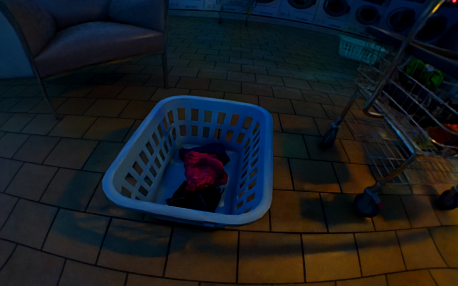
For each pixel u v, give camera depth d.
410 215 0.768
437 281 0.548
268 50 2.201
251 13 3.624
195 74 1.542
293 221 0.733
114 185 0.512
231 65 1.738
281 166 0.929
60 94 1.228
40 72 0.793
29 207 0.646
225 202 0.765
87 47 0.855
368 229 0.717
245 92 1.394
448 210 0.790
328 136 1.006
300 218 0.744
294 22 3.684
